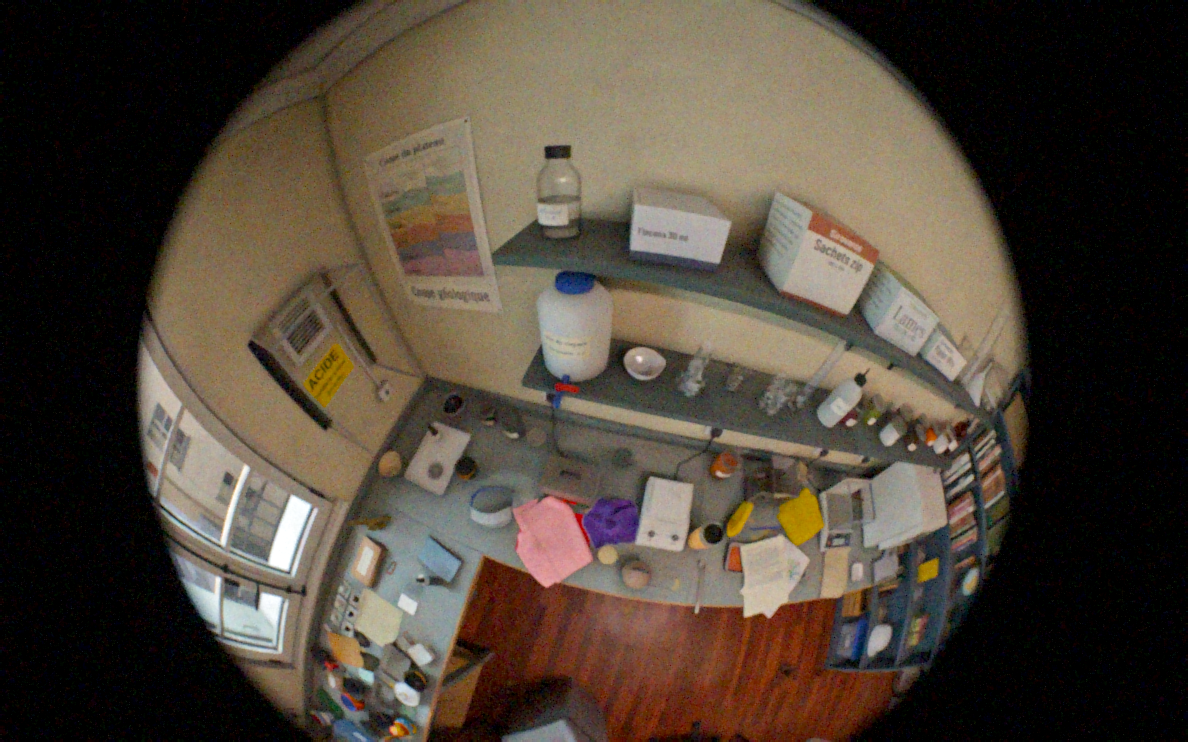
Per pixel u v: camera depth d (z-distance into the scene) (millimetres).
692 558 812
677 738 601
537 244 428
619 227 487
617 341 769
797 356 622
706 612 1269
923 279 264
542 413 1193
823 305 333
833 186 279
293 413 556
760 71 166
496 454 1079
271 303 406
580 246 419
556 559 816
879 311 299
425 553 794
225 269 197
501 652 1113
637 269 373
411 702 338
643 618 1288
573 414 1135
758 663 924
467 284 745
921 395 475
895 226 242
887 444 498
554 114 349
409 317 941
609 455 1084
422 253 680
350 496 829
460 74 265
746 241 457
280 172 238
